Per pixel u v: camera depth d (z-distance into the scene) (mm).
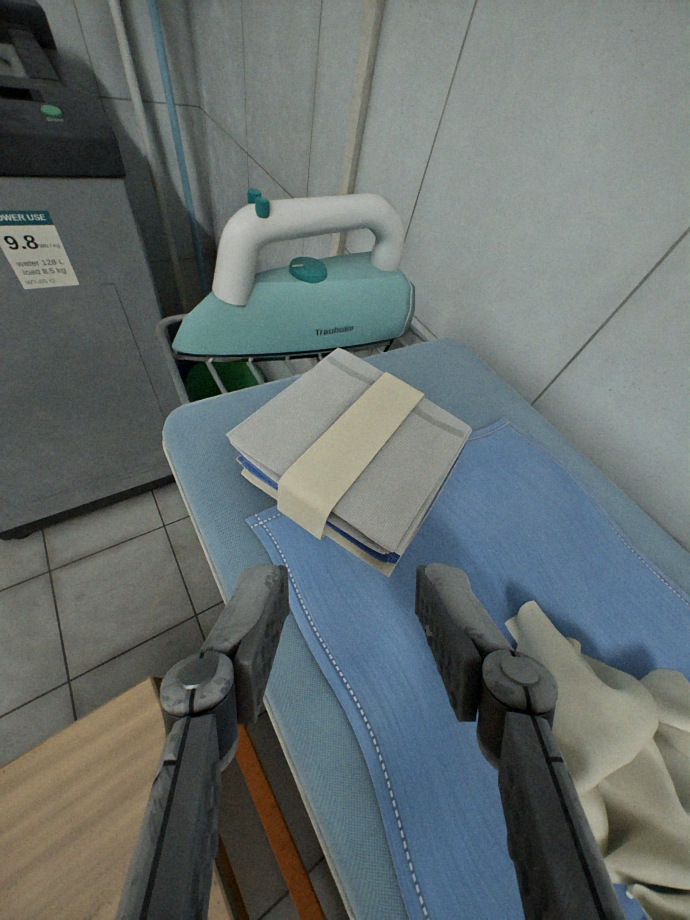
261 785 684
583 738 171
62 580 941
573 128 303
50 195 485
